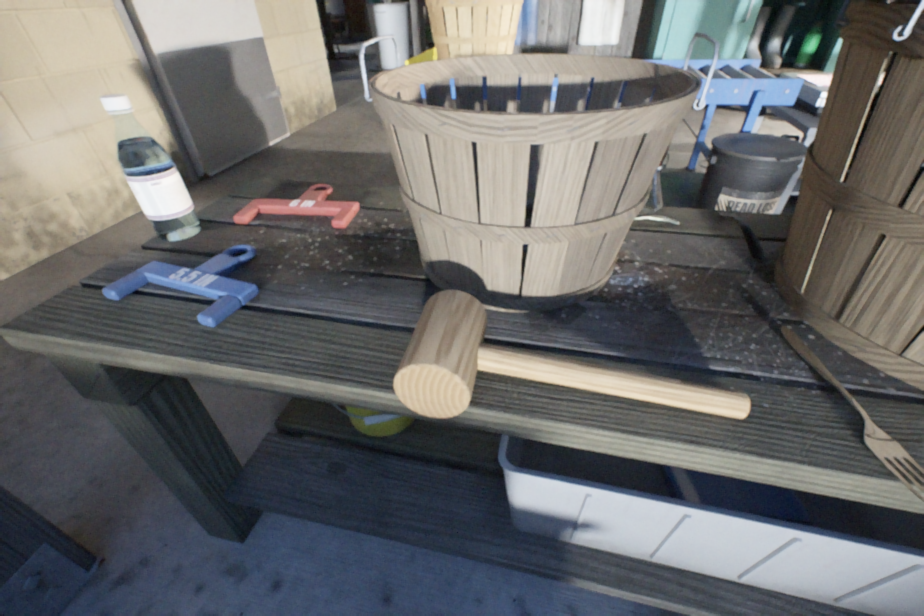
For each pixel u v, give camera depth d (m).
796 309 0.503
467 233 0.448
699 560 0.612
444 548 0.683
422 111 0.372
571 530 0.645
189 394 0.661
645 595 0.625
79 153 1.832
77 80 1.795
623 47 3.567
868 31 0.369
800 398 0.404
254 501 0.750
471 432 0.853
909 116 0.345
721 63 2.067
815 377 0.425
